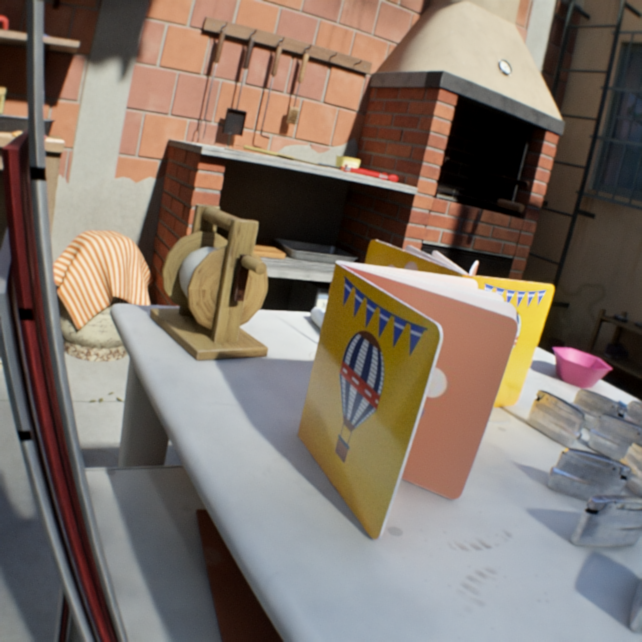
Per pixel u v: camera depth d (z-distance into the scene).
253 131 2.486
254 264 0.568
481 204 2.914
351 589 0.309
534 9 2.913
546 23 2.988
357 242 2.711
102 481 0.604
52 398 0.293
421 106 2.307
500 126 2.795
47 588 1.028
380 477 0.356
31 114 0.176
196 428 0.453
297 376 0.608
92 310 2.037
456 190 2.992
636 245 2.843
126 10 2.018
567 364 0.775
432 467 0.429
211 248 0.637
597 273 3.072
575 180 3.207
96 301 2.033
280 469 0.422
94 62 2.045
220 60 2.289
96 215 2.286
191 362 0.582
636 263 2.844
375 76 2.597
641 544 0.402
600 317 2.766
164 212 2.315
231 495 0.376
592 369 0.754
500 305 0.432
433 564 0.345
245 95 2.400
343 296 0.420
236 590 0.484
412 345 0.336
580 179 3.174
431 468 0.430
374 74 2.605
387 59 2.608
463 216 2.501
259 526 0.350
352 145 2.725
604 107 2.997
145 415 0.707
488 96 2.312
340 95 2.601
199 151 1.882
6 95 1.936
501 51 2.427
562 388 0.762
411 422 0.331
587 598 0.329
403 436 0.337
